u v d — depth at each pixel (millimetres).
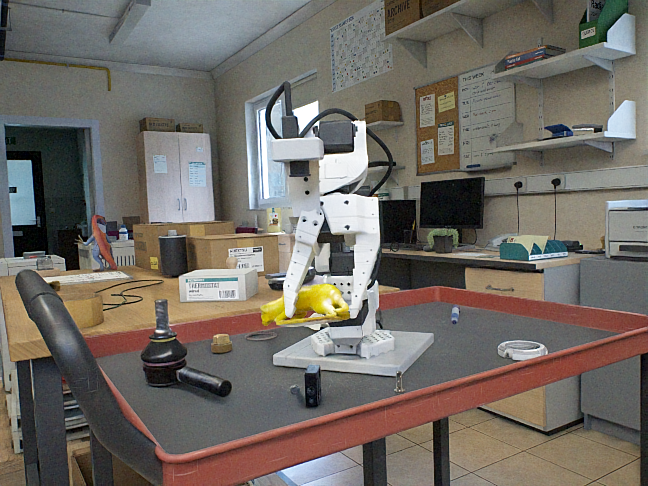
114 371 695
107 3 4644
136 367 710
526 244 2320
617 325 799
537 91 2982
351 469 2076
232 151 6715
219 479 391
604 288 2214
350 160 467
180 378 598
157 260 1710
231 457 395
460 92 3445
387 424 472
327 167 464
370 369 632
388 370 623
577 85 2780
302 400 561
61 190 9185
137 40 5643
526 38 3018
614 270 2173
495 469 2031
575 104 2796
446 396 509
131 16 4774
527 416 2331
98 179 6370
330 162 466
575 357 615
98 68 6283
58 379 867
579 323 851
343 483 1972
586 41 2449
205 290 1108
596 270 2238
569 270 2320
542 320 895
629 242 2146
